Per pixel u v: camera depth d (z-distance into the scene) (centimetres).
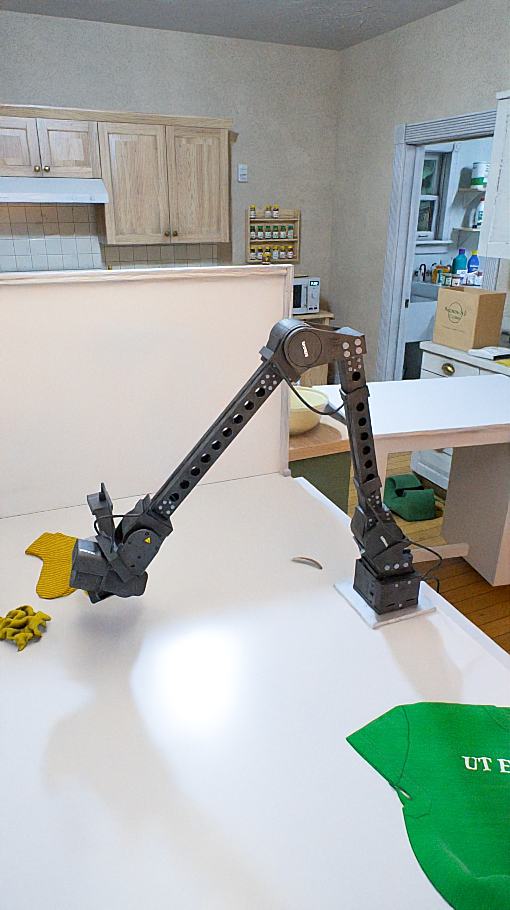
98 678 98.2
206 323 150.3
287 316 155.8
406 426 214.5
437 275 537.3
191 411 157.4
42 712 91.6
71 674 99.0
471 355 311.5
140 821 75.4
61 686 96.5
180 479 95.0
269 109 464.8
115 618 112.5
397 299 462.8
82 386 144.2
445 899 66.8
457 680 98.1
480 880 65.6
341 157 492.3
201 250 481.1
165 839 73.3
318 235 519.2
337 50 469.7
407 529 327.6
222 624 111.0
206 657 102.9
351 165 481.7
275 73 457.2
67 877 69.1
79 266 447.6
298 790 79.5
